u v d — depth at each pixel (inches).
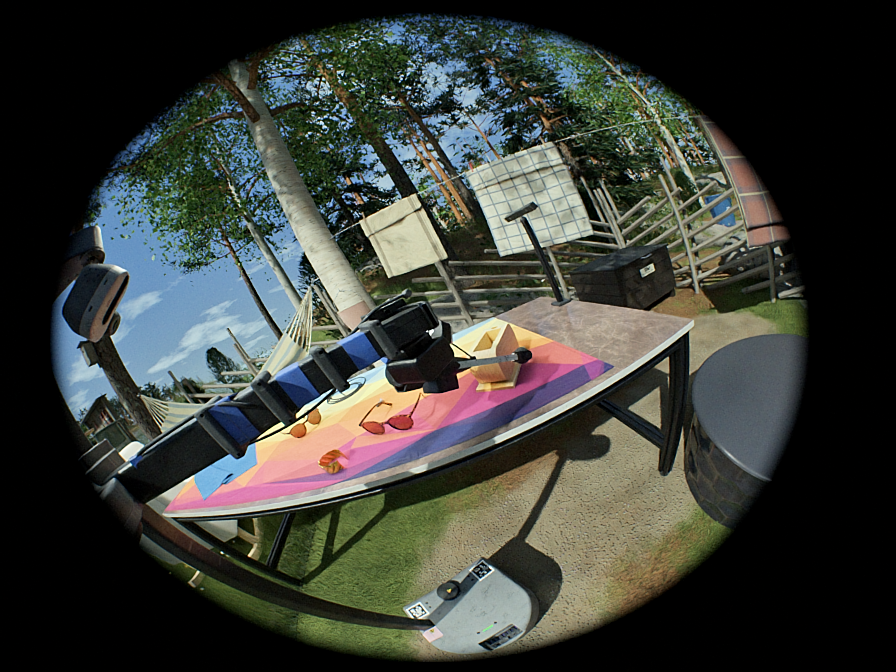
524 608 12.61
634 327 19.53
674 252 107.34
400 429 20.83
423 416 21.97
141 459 4.47
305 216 56.95
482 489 39.10
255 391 6.81
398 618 11.68
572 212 34.96
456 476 44.92
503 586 16.49
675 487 20.80
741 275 41.03
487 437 15.87
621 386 16.34
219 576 5.57
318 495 15.80
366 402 30.50
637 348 16.64
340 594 22.67
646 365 16.40
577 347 21.53
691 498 17.55
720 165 163.74
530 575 19.74
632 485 25.65
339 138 76.93
